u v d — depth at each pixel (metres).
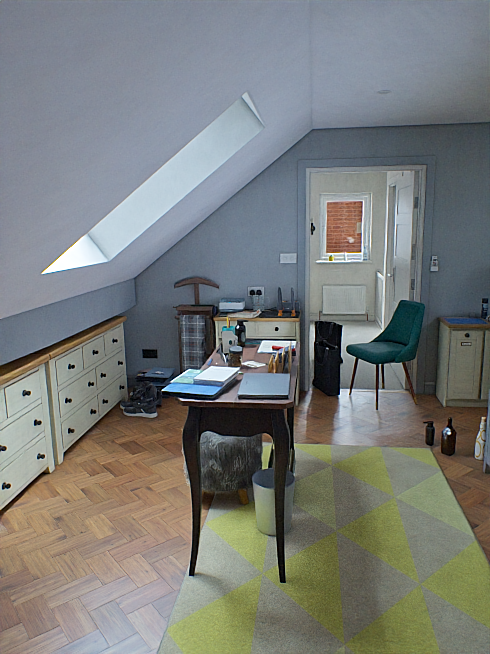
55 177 1.698
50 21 1.034
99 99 1.446
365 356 4.369
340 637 1.979
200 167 3.240
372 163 4.421
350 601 2.166
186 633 2.011
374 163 4.419
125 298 4.657
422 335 4.649
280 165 4.531
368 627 2.026
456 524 2.702
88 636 2.012
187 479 2.973
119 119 1.647
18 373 2.932
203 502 2.968
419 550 2.494
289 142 4.230
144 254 4.144
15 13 0.951
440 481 3.150
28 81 1.154
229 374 2.407
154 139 2.022
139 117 1.740
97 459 3.536
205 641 1.971
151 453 3.615
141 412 4.302
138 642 1.979
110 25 1.182
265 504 2.590
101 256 3.367
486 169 4.332
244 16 1.618
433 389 4.731
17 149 1.378
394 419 4.164
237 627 2.037
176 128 2.084
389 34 2.222
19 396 2.986
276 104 2.854
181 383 2.370
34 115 1.291
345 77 2.873
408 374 4.466
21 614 2.132
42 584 2.309
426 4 1.920
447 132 4.314
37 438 3.191
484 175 4.342
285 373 2.551
